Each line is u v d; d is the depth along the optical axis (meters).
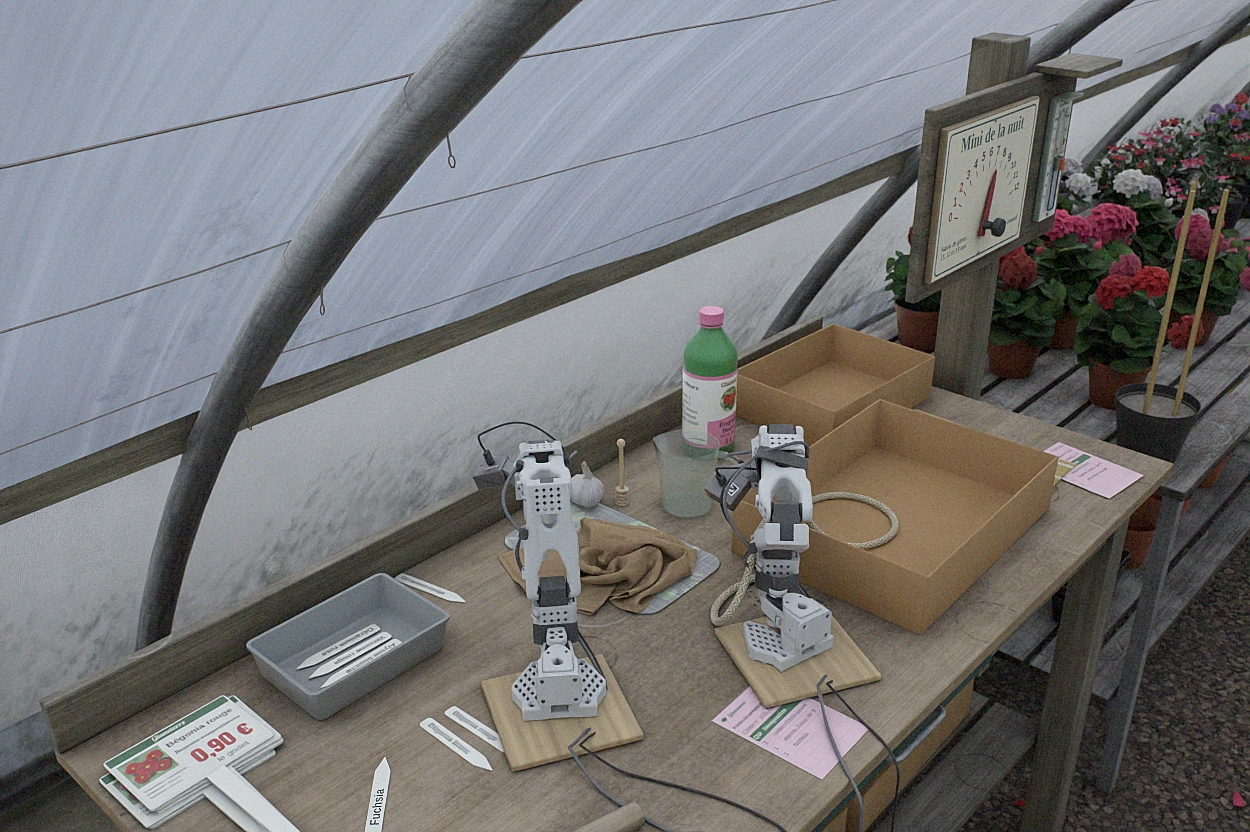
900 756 1.410
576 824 1.229
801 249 3.175
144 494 1.848
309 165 1.200
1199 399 2.319
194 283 1.324
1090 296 2.236
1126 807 2.372
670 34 1.362
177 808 1.246
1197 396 2.330
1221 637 2.854
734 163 2.143
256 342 1.467
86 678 1.336
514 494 1.761
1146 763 2.481
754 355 2.131
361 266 1.572
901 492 1.810
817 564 1.577
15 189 0.917
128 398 1.521
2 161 0.863
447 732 1.352
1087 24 2.598
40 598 1.911
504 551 1.684
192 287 1.331
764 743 1.332
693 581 1.610
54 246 1.048
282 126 1.071
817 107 2.113
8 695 2.100
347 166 1.197
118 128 0.909
